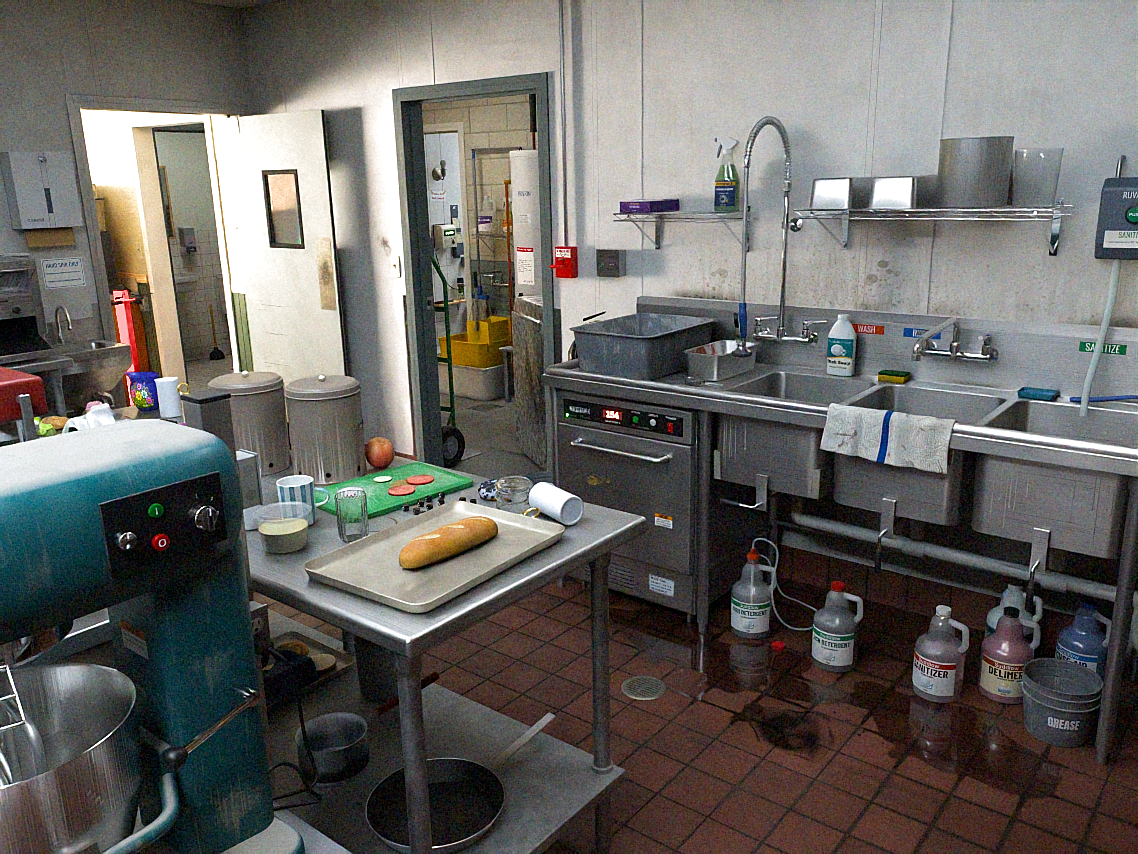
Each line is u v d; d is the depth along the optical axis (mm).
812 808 2481
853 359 3409
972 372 3208
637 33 3777
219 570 1389
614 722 2887
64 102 4673
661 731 2836
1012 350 3113
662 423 3301
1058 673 2854
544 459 5269
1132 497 2441
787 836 2379
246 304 5963
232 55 5327
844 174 3377
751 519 3706
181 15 5068
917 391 3234
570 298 4294
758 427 3108
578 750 2332
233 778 1467
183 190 8725
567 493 2045
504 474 5332
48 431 2775
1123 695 2983
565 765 2274
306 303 5346
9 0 4426
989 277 3147
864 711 2919
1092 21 2815
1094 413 2906
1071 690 2839
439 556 1840
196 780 1423
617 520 2069
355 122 4946
